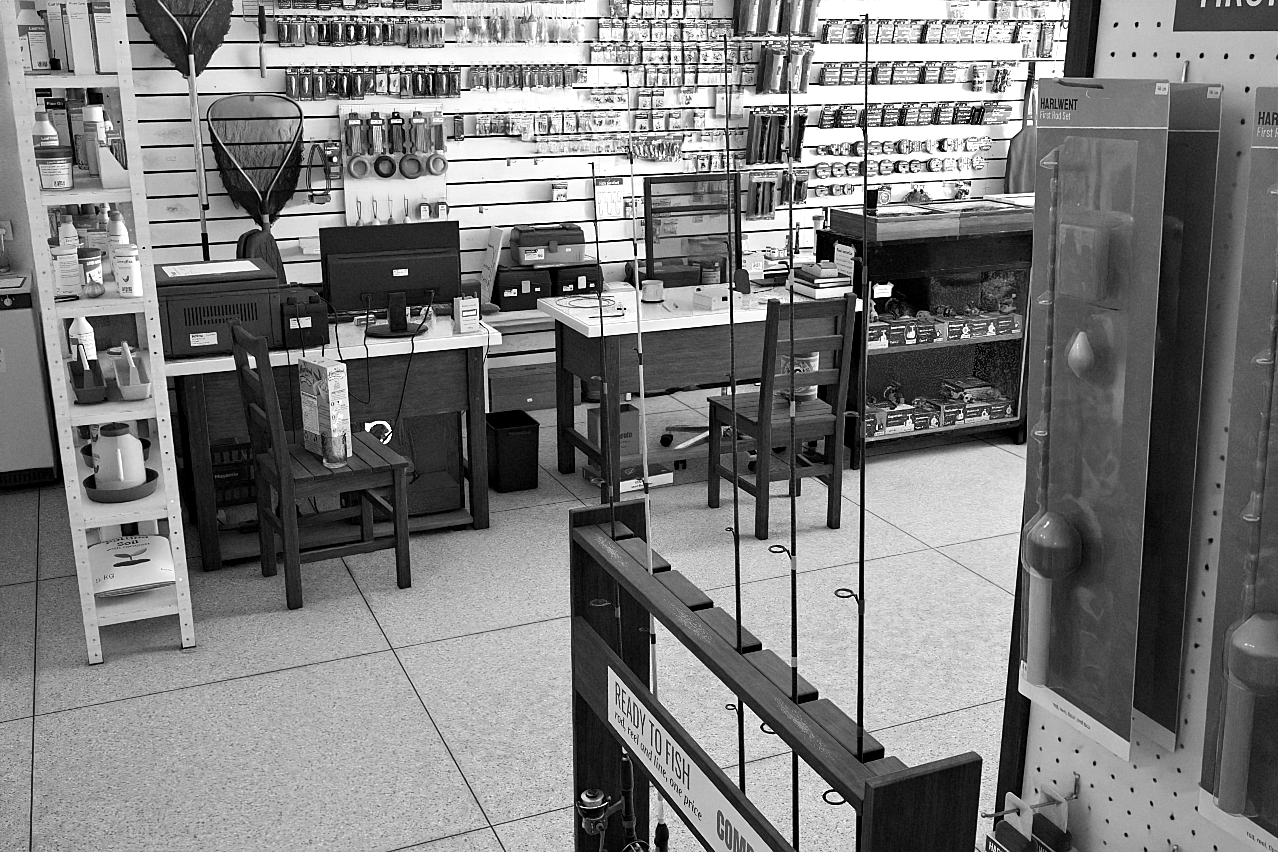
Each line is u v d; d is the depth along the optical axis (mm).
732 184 5763
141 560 3965
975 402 5817
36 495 5218
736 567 1837
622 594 2437
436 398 4661
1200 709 1151
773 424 4644
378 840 2981
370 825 3037
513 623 4082
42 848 2951
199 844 2966
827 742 1637
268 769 3269
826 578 4421
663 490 5277
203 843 2969
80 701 3603
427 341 4571
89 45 3424
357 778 3230
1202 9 1059
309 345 4439
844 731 1663
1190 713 1162
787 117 6676
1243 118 1035
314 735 3428
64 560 4571
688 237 5723
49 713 3538
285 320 4383
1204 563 1127
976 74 7186
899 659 3847
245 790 3178
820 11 6749
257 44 5676
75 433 4334
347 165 5940
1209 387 1099
